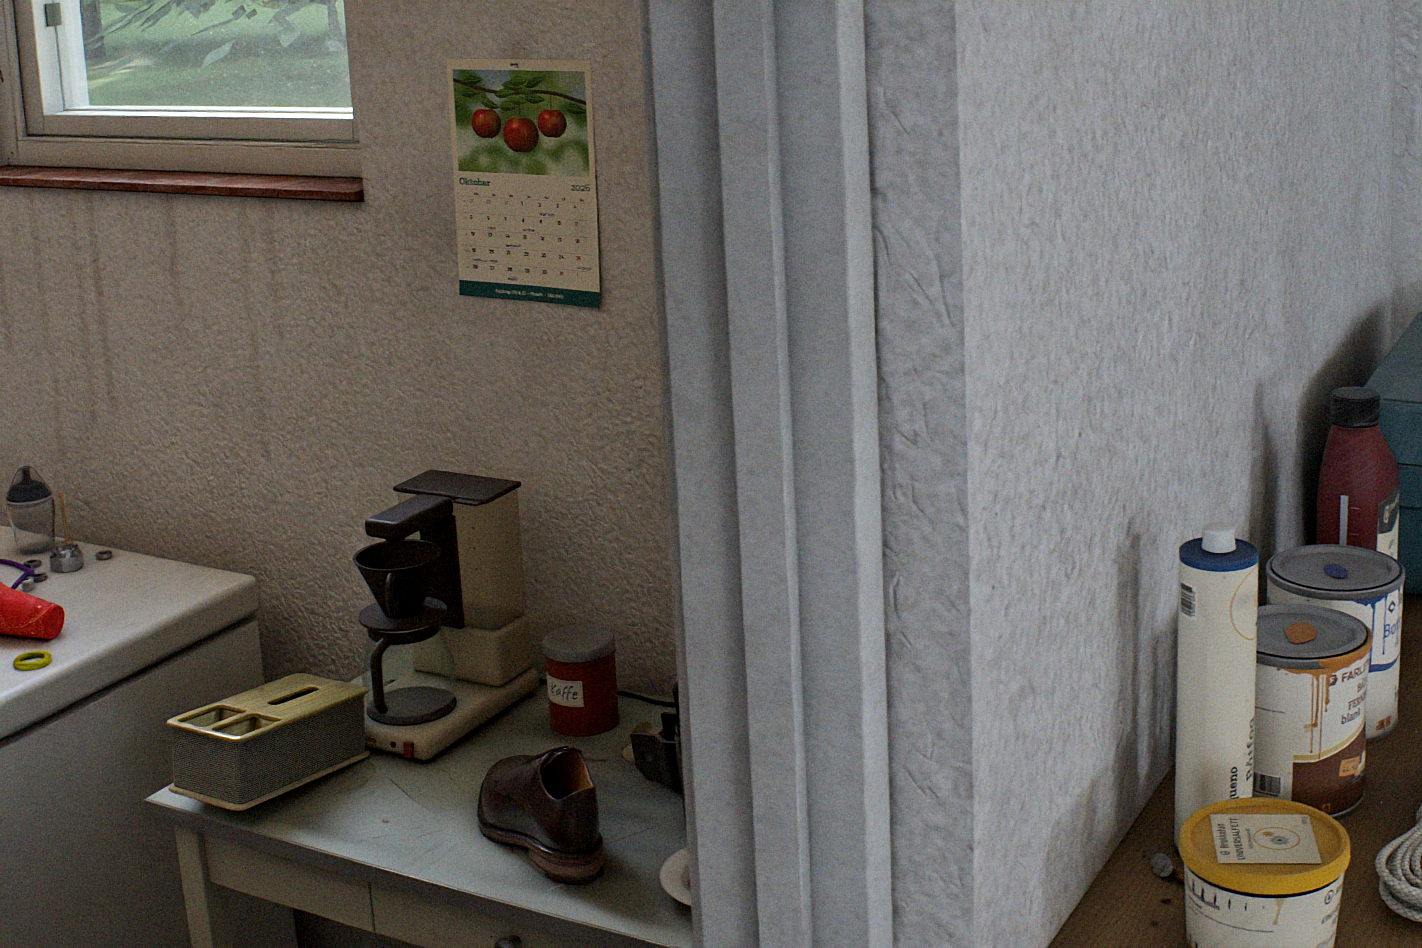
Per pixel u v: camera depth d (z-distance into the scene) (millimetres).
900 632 996
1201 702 1181
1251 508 1514
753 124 922
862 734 972
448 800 2369
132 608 2765
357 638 2946
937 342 953
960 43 922
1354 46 1805
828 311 935
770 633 974
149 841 2701
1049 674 1090
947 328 949
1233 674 1172
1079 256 1096
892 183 949
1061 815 1127
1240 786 1190
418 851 2240
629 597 2665
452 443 2772
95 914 2611
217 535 3059
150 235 3004
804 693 985
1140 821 1266
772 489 956
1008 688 1030
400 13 2669
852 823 986
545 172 2596
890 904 1016
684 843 2232
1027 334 1025
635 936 2032
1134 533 1225
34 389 3220
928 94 930
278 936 2954
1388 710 1361
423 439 2798
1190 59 1286
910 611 990
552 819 2158
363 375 2833
